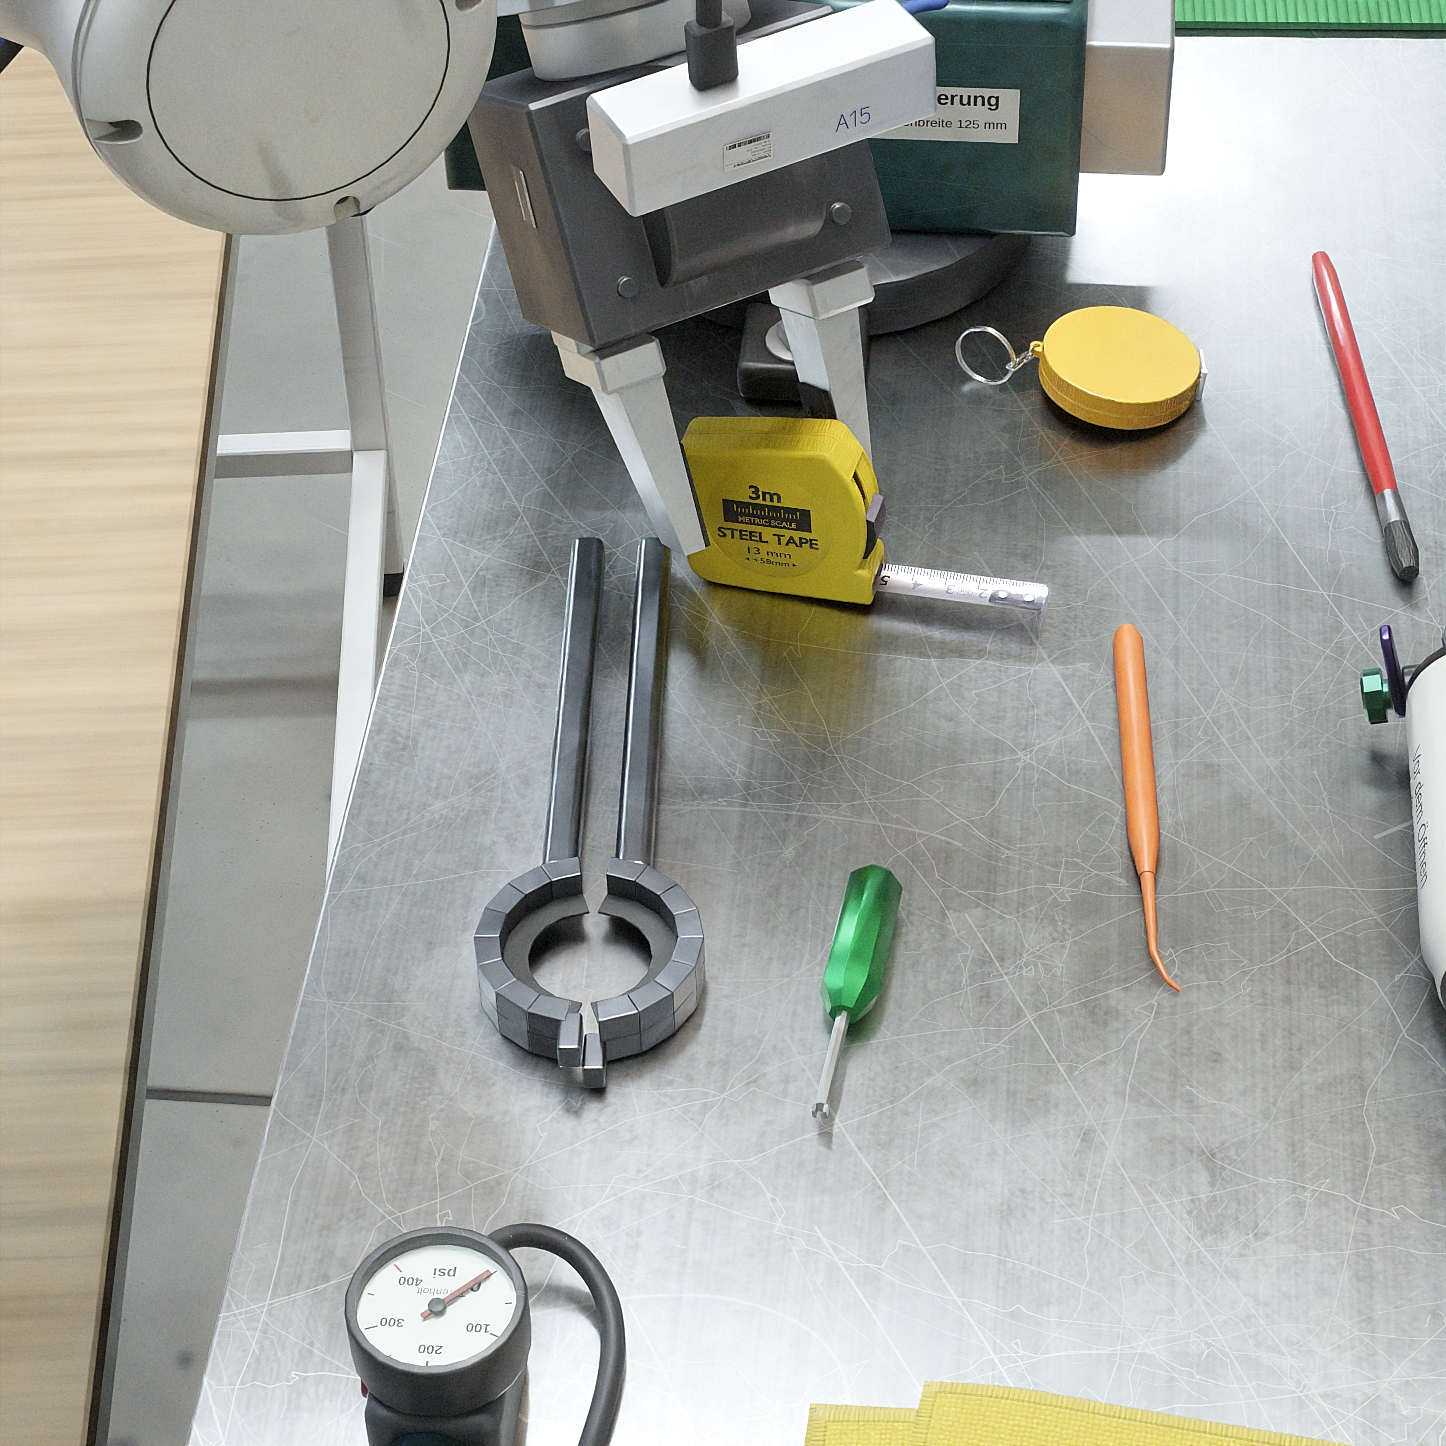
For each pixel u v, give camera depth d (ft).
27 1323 3.586
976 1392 2.695
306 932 7.182
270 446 7.659
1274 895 3.123
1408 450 3.576
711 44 2.919
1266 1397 2.730
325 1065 3.004
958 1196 2.883
